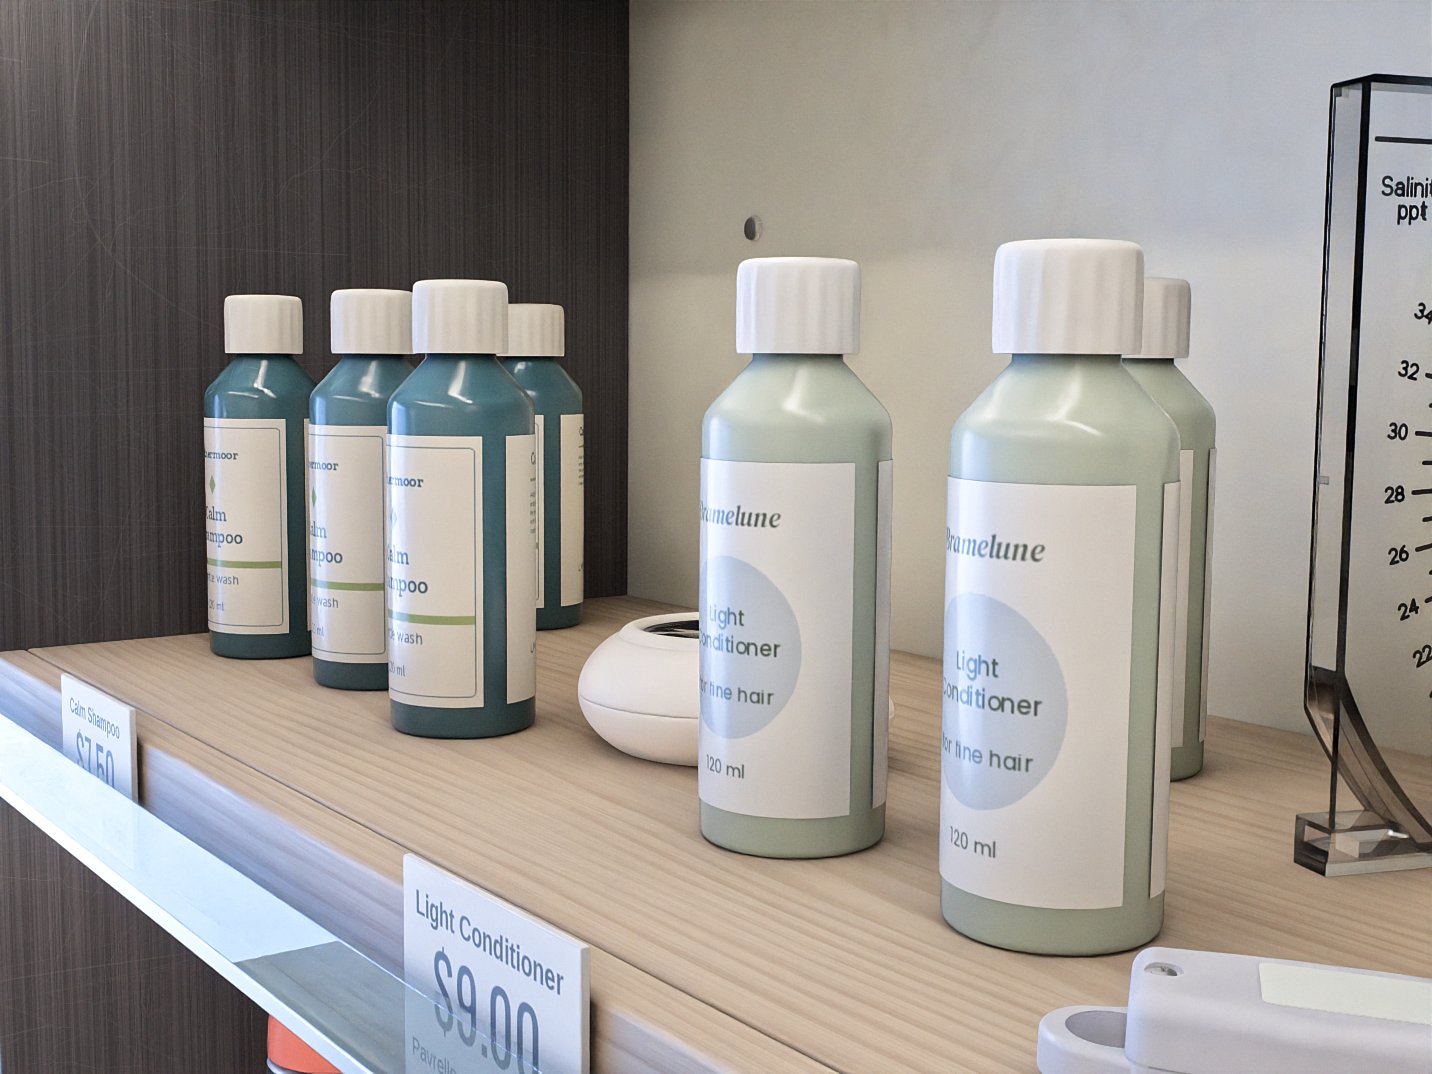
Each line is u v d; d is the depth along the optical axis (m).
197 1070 0.670
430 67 0.693
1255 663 0.504
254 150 0.652
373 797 0.411
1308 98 0.479
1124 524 0.296
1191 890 0.343
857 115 0.632
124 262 0.627
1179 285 0.427
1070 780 0.299
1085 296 0.298
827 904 0.333
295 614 0.600
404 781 0.427
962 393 0.596
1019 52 0.566
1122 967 0.299
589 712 0.455
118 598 0.636
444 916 0.320
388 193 0.687
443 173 0.701
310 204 0.668
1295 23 0.482
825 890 0.341
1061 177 0.554
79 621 0.628
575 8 0.732
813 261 0.357
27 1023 0.629
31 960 0.628
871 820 0.369
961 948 0.308
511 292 0.725
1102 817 0.300
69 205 0.613
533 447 0.483
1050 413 0.297
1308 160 0.481
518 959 0.298
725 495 0.360
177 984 0.662
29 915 0.626
